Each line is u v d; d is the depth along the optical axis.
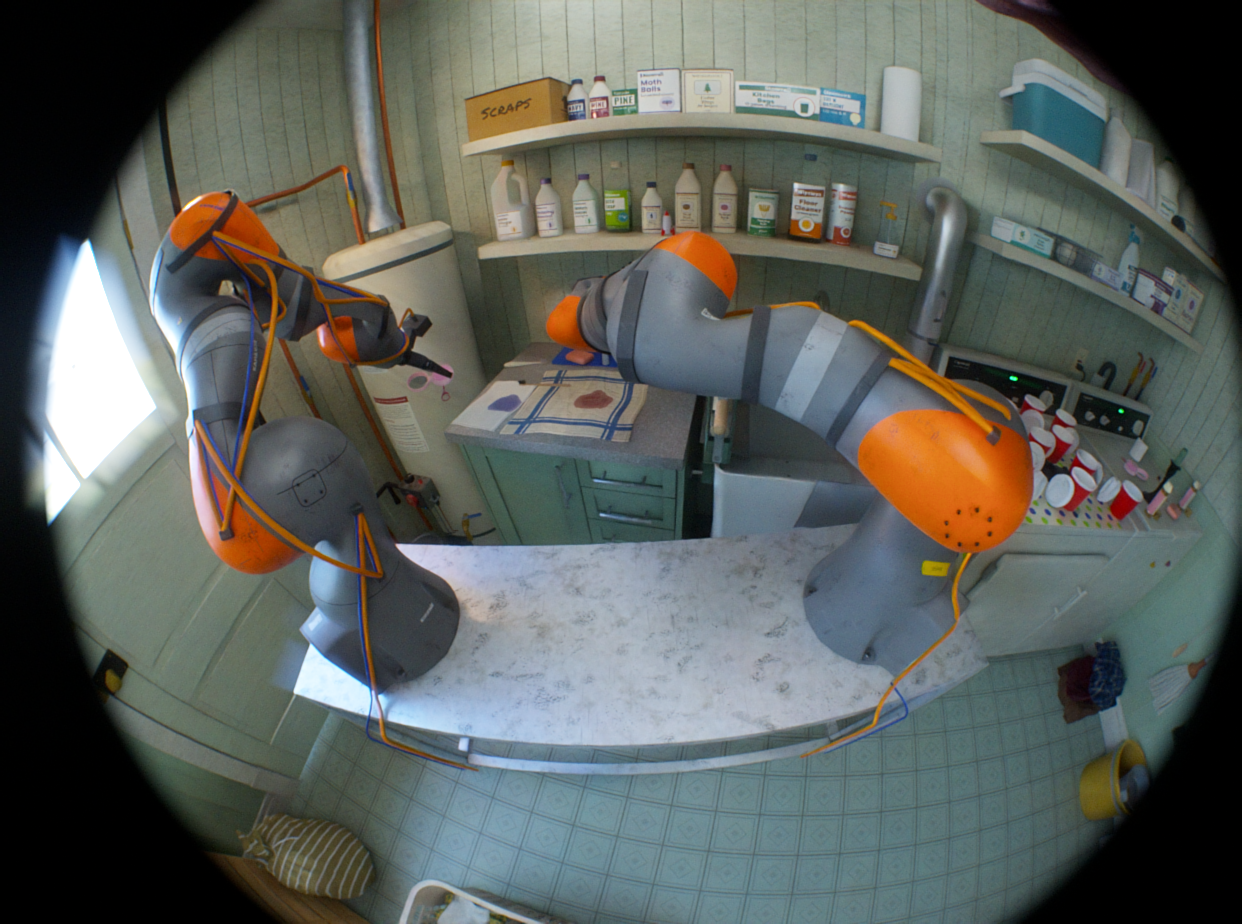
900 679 0.478
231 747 0.572
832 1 0.534
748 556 0.715
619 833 0.884
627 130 0.792
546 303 1.397
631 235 0.982
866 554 0.491
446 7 0.640
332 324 0.535
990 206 0.797
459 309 1.172
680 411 1.093
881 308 1.143
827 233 0.951
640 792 1.001
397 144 1.012
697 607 0.638
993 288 0.962
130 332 0.375
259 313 0.411
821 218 0.882
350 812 0.780
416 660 0.513
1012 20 0.333
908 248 0.987
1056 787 0.628
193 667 0.538
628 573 0.696
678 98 0.760
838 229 0.912
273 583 0.924
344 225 1.048
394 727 0.673
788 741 1.109
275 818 0.494
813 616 0.588
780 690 0.513
